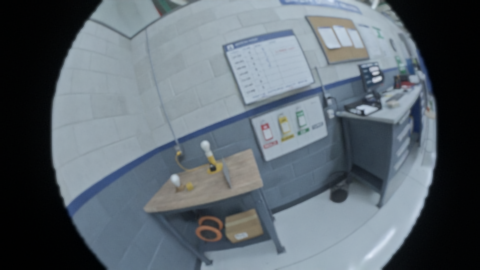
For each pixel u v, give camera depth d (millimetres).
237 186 664
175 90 1087
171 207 667
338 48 1037
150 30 935
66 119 223
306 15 957
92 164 406
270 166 1252
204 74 1076
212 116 1146
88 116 434
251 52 1036
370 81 955
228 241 974
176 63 1040
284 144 1193
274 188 1301
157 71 1040
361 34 1009
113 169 573
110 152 589
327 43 1027
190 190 775
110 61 648
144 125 1067
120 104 783
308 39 1041
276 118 1148
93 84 475
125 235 409
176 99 1102
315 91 1141
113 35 612
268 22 1004
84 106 396
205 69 1069
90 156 406
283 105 1155
